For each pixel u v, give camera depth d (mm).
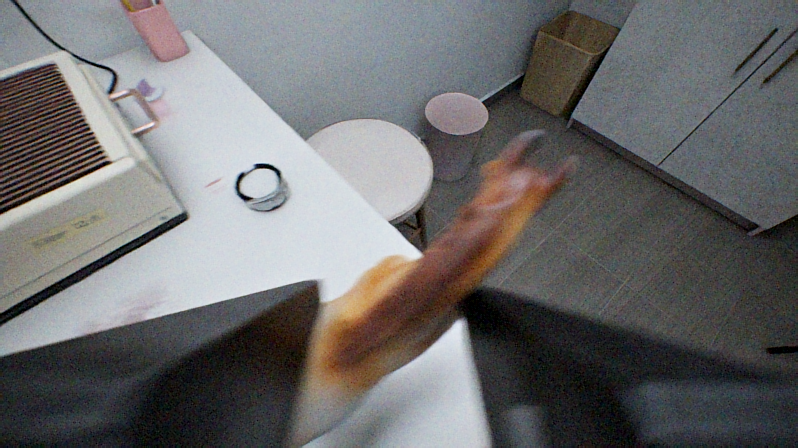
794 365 1005
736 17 944
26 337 297
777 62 934
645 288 1135
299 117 901
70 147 301
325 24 774
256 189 392
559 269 1170
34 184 275
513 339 70
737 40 969
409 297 89
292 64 784
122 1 480
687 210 1317
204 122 455
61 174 281
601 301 1108
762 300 1116
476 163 1442
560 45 1384
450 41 1128
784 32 893
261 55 720
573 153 1482
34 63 367
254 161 416
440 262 85
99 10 506
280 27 708
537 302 86
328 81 888
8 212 258
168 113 463
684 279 1155
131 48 561
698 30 1020
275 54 740
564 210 1311
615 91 1301
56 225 278
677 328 1062
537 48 1463
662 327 1063
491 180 90
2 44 463
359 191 678
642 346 50
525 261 1186
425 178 711
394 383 280
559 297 1114
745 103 1034
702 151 1195
